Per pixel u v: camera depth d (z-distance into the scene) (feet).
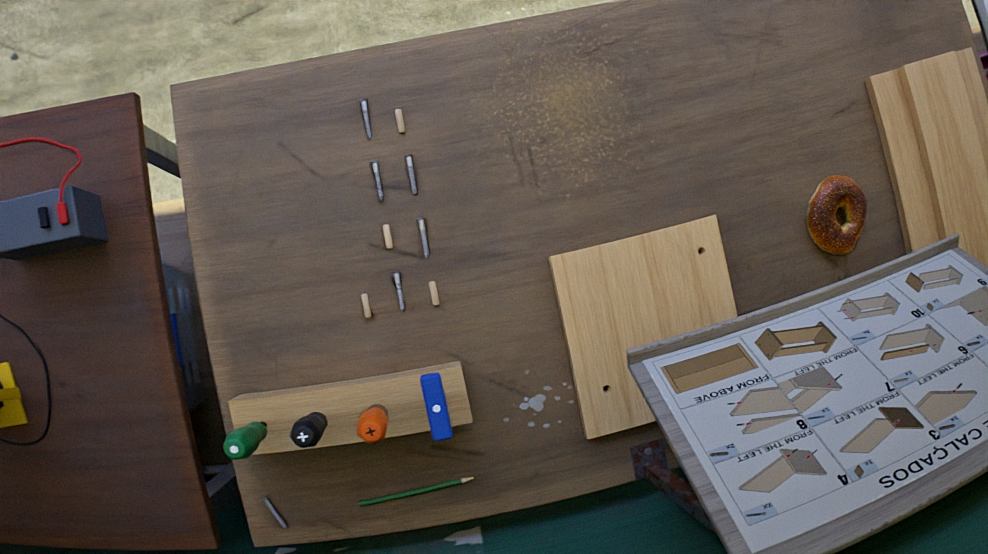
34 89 5.963
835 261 3.139
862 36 3.455
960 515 1.545
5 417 2.908
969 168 3.129
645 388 2.373
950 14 3.488
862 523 1.524
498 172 3.286
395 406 2.786
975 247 3.012
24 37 6.098
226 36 6.091
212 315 3.103
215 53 6.050
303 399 2.792
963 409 1.767
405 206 3.246
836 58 3.423
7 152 3.304
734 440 2.013
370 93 3.389
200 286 3.140
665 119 3.347
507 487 2.882
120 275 3.147
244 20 6.129
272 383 3.020
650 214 3.225
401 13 6.140
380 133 3.338
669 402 2.270
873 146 3.293
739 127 3.332
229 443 2.362
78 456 2.888
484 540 2.785
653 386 2.373
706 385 2.304
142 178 3.277
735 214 3.217
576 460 2.913
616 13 3.492
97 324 3.079
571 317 3.045
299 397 2.794
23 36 6.100
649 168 3.284
